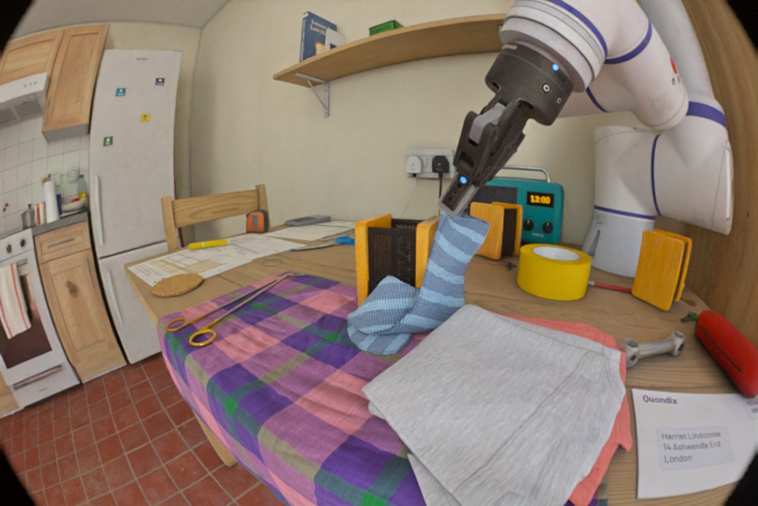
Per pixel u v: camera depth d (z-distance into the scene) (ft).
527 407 0.408
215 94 4.725
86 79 2.221
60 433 1.187
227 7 4.135
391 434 0.489
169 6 3.230
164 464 1.898
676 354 0.476
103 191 2.838
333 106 3.219
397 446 0.456
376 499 0.334
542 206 1.798
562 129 1.988
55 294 2.103
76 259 2.532
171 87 3.506
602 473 0.264
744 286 0.461
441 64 2.416
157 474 1.697
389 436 0.484
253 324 0.932
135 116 3.057
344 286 1.307
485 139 0.607
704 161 0.574
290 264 1.662
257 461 0.525
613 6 0.321
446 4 2.150
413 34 1.924
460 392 0.483
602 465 0.266
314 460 0.412
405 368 0.591
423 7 2.287
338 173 3.400
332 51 2.299
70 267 2.418
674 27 0.416
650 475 0.193
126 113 2.876
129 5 2.311
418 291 0.882
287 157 3.825
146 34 3.517
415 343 0.831
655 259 0.827
